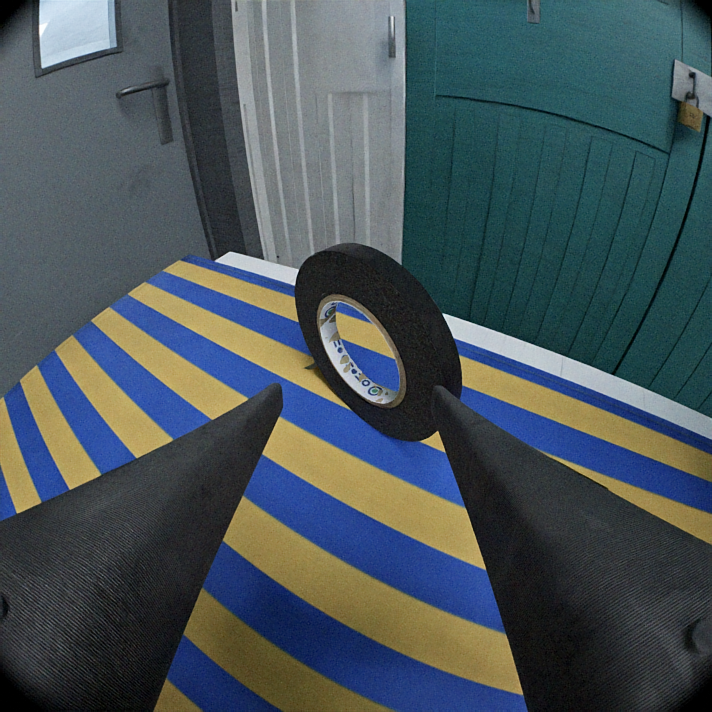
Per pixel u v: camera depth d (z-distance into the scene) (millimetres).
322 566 146
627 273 519
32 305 547
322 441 202
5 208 405
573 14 282
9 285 476
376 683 101
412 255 778
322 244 913
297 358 255
